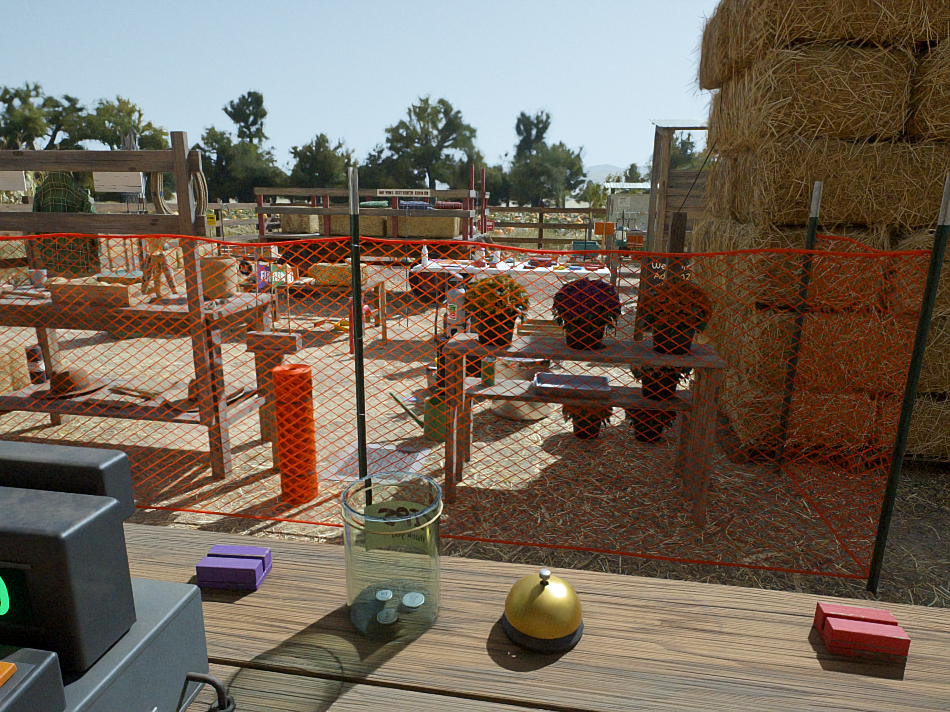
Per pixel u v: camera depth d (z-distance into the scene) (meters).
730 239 3.240
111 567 0.442
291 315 7.069
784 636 0.619
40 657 0.385
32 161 2.677
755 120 2.833
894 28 2.632
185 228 2.601
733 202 3.412
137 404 3.102
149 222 2.658
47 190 2.767
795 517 2.662
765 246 2.931
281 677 0.557
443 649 0.594
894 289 2.898
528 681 0.556
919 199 2.759
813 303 2.962
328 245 7.978
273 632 0.614
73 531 0.408
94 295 2.846
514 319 2.593
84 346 5.488
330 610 0.648
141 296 2.906
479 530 2.521
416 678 0.558
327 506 2.700
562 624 0.589
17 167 2.695
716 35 3.335
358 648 0.594
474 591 0.683
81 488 0.466
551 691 0.545
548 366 3.749
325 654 0.585
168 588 0.521
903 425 2.009
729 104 3.434
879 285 2.888
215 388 2.834
